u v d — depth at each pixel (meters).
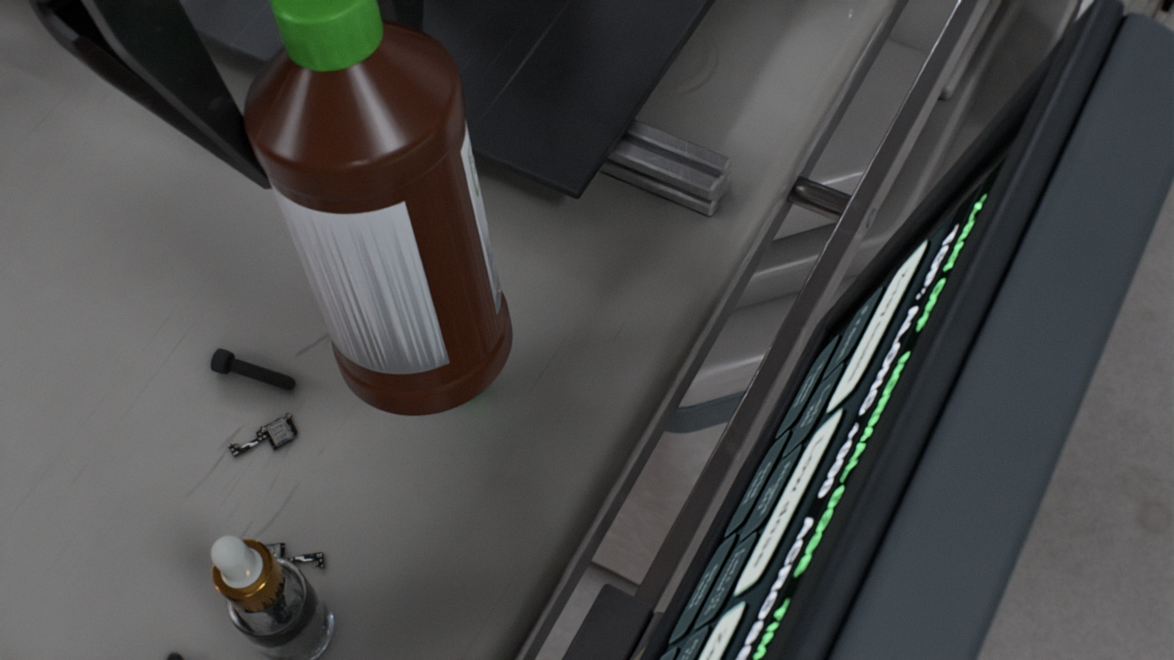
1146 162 0.285
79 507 0.522
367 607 0.490
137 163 0.611
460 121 0.344
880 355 0.332
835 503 0.277
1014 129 0.333
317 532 0.508
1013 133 0.331
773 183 0.576
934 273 0.321
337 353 0.410
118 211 0.597
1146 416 1.359
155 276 0.577
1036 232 0.274
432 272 0.364
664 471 0.943
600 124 0.564
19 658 0.492
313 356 0.548
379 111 0.326
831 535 0.248
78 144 0.620
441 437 0.524
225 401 0.541
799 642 0.232
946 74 0.638
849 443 0.301
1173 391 1.371
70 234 0.593
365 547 0.503
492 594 0.488
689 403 0.845
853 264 0.836
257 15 0.616
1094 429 1.357
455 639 0.481
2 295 0.579
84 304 0.573
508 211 0.578
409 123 0.328
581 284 0.555
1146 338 1.405
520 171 0.558
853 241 0.582
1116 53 0.296
